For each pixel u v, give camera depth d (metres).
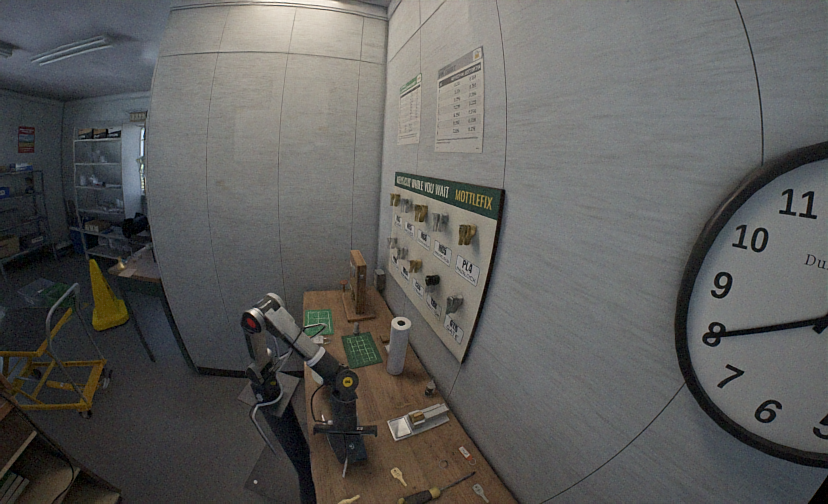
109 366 0.530
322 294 1.074
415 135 0.803
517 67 0.352
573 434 0.123
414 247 0.756
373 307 0.995
